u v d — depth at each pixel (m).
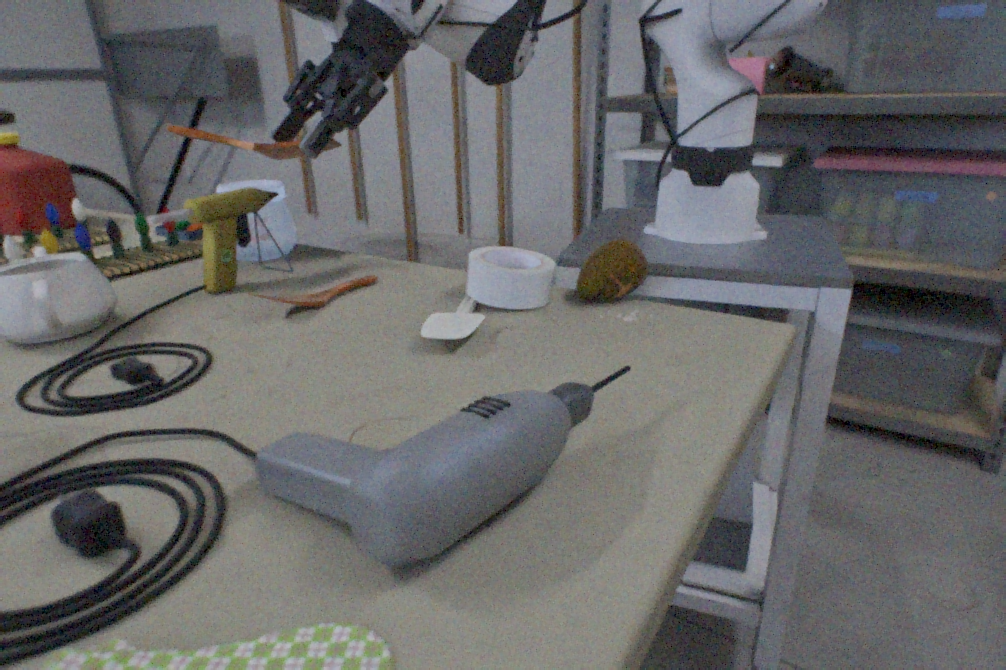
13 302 0.689
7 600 0.367
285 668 0.317
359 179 3.185
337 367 0.652
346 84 0.665
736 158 0.923
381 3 0.670
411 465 0.364
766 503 1.255
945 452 1.801
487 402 0.429
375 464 0.374
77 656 0.311
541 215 2.694
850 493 1.634
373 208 3.199
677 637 1.229
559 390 0.482
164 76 3.277
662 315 0.773
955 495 1.620
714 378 0.611
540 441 0.420
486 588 0.366
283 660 0.321
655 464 0.478
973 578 1.359
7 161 1.214
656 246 0.957
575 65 2.314
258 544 0.405
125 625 0.348
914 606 1.291
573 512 0.428
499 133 2.595
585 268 0.806
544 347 0.689
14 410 0.581
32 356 0.695
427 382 0.615
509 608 0.352
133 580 0.374
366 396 0.591
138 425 0.550
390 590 0.366
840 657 1.182
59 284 0.707
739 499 1.106
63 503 0.402
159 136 3.766
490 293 0.787
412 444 0.382
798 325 1.175
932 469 1.726
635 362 0.648
